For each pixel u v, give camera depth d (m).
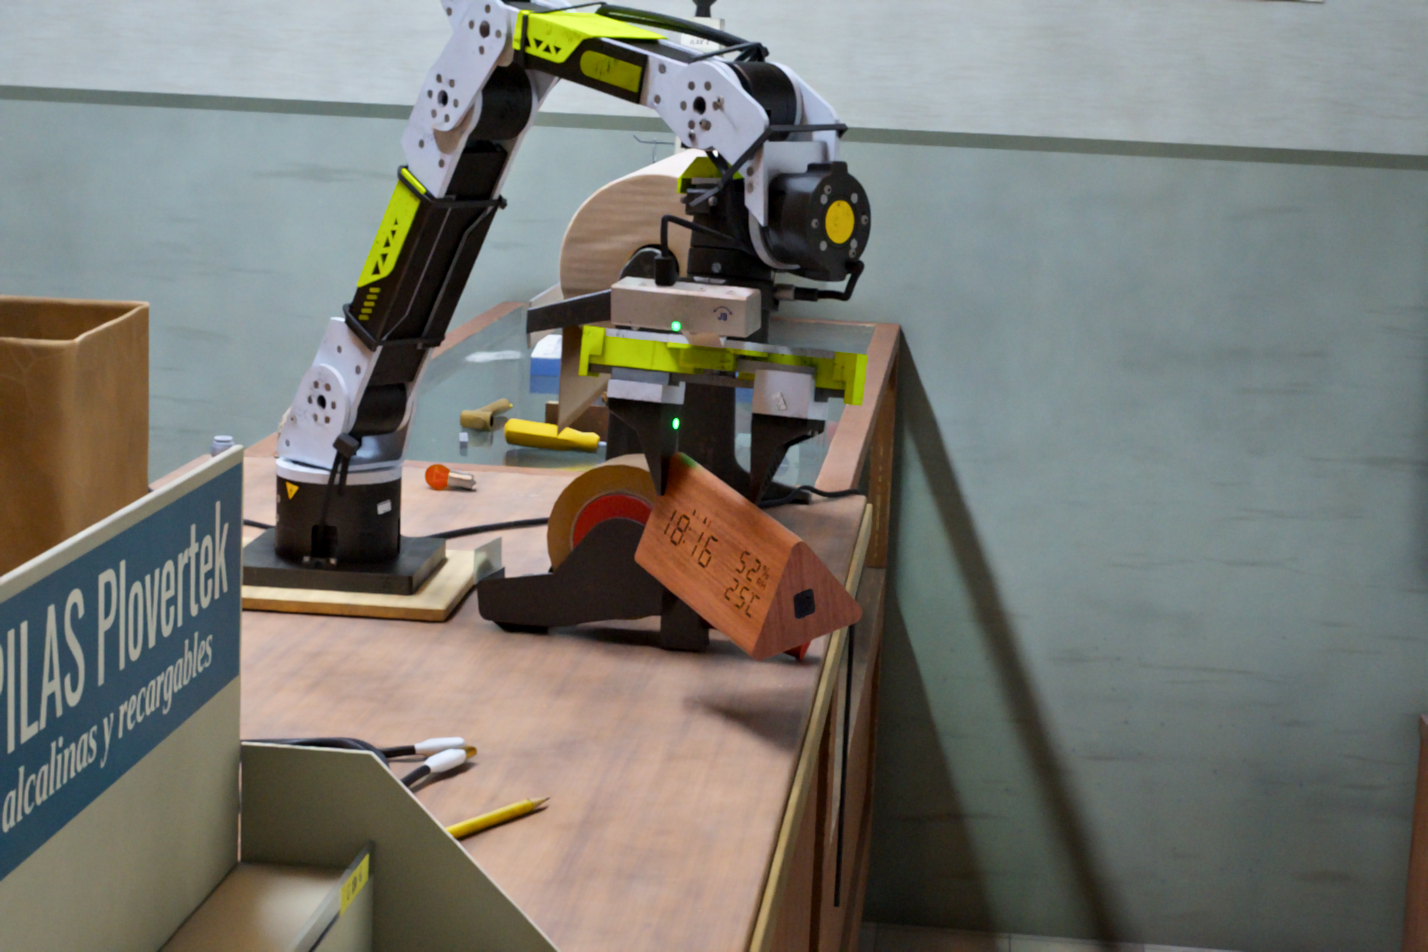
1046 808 3.990
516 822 1.457
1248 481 3.875
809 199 1.610
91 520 1.594
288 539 1.974
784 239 1.625
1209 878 3.982
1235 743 3.943
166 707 0.947
